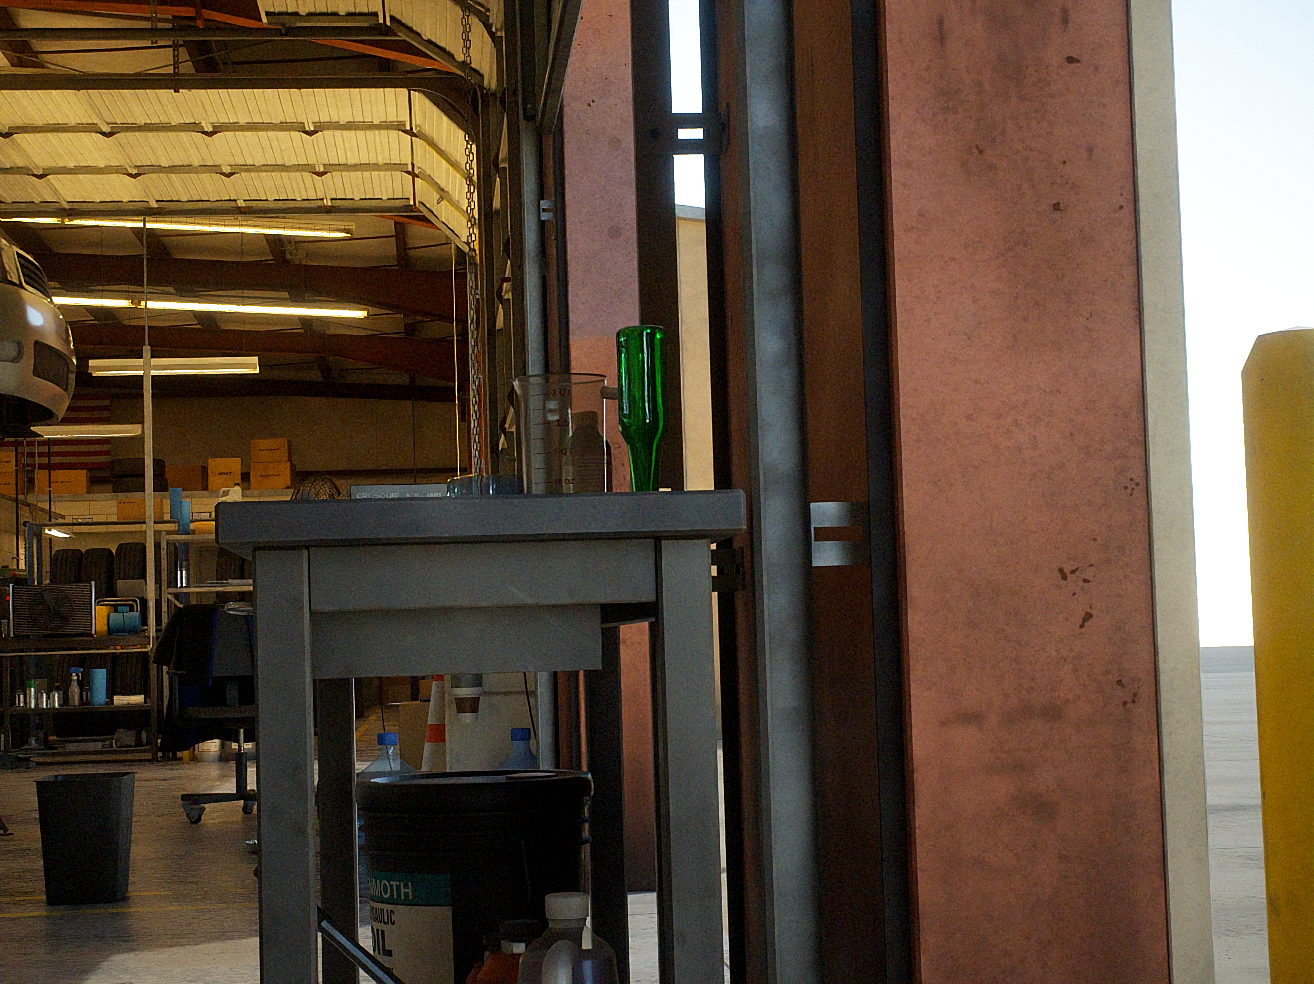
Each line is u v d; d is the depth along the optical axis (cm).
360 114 1414.1
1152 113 216.3
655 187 327.1
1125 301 215.1
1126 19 216.9
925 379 212.8
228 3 1248.7
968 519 212.3
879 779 212.3
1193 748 212.7
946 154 214.4
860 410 229.8
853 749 238.4
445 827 288.3
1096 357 214.5
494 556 212.8
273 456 2894.6
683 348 1744.3
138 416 3176.7
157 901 708.0
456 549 212.6
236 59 1516.0
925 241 213.6
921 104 214.4
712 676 213.4
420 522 208.6
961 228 214.0
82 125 1422.4
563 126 705.9
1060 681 212.2
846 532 239.3
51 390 971.0
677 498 211.0
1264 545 275.1
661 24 328.6
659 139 327.2
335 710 317.5
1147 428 214.4
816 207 252.8
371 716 2630.5
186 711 1058.9
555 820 293.2
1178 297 215.4
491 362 1197.1
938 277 213.5
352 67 1523.0
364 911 662.5
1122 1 216.9
